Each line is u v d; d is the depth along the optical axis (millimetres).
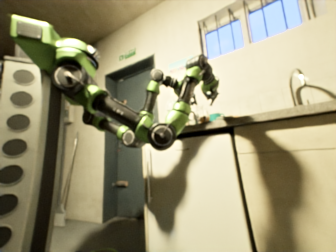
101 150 2009
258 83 1263
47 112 633
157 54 1814
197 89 1505
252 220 674
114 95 2299
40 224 594
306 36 1175
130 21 2114
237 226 690
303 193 615
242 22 1524
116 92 2334
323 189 594
